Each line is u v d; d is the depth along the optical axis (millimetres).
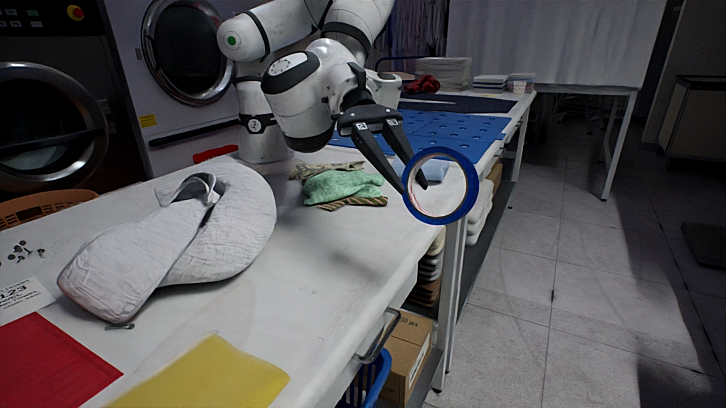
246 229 542
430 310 1411
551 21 2518
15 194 1647
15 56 1562
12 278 576
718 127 3151
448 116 1638
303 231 701
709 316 1665
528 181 3228
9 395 382
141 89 2154
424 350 1141
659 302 1756
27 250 635
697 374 1385
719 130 3155
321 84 618
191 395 370
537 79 2693
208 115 2595
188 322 480
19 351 436
